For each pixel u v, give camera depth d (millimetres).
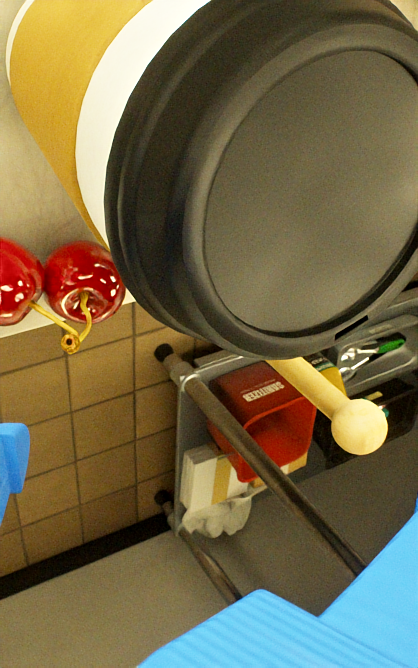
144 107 93
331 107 100
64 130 117
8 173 189
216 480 1637
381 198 115
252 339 112
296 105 96
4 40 169
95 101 108
